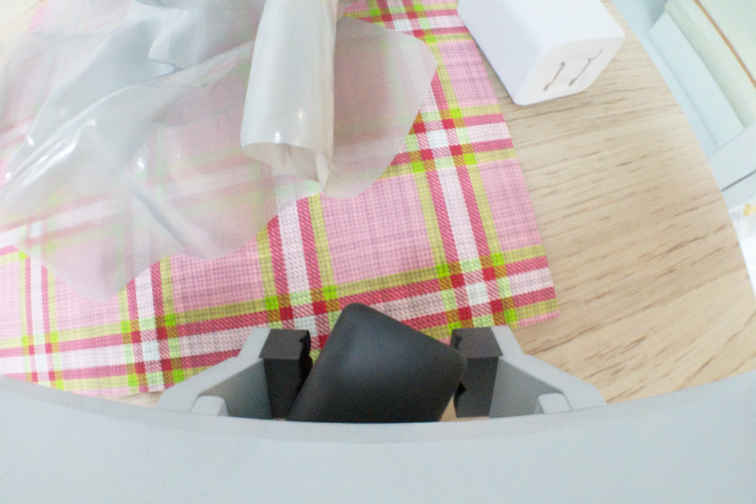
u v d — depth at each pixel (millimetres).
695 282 145
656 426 53
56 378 132
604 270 147
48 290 140
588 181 155
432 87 161
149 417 60
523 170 155
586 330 141
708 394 57
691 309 143
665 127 162
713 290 145
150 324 138
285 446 56
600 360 139
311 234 146
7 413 53
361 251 145
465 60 164
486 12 144
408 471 52
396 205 149
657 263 147
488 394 98
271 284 142
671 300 144
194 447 55
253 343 101
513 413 91
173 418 61
